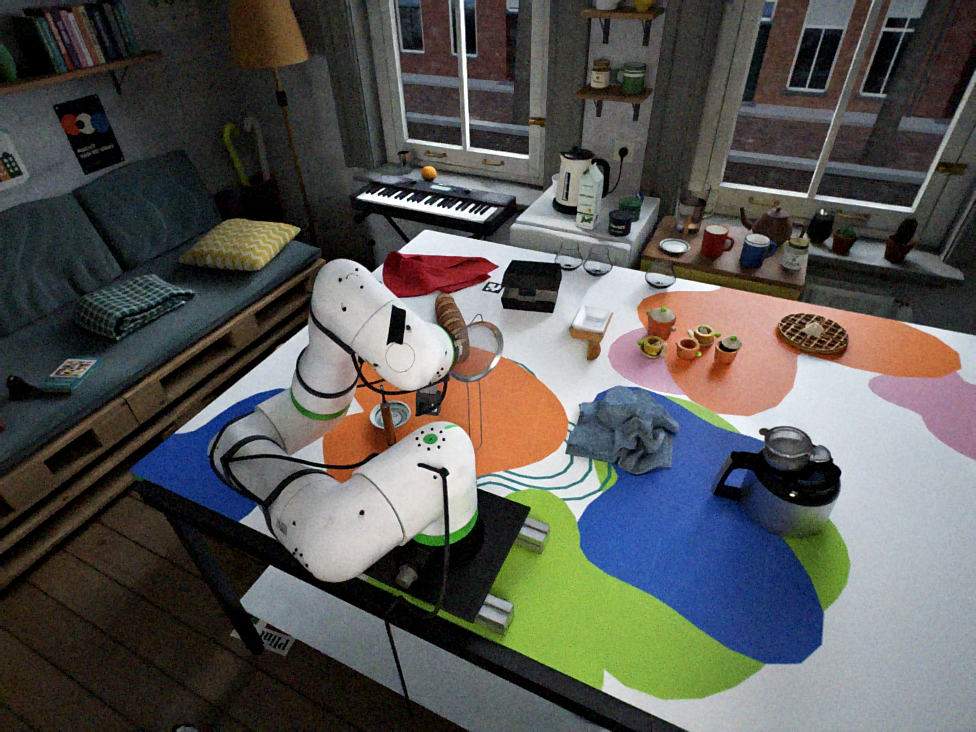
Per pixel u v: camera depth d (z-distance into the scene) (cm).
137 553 210.9
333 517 79.2
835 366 146.5
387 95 291.7
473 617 92.7
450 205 258.9
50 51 220.4
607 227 221.3
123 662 180.1
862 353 150.3
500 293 178.7
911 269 209.5
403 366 81.3
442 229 310.1
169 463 127.1
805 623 95.1
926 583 99.9
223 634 186.2
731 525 110.3
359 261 353.6
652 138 230.9
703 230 225.8
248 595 171.7
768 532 108.9
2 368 216.3
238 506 117.3
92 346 228.5
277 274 273.1
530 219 229.0
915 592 98.7
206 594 197.3
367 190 275.3
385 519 81.5
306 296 294.4
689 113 221.0
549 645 93.5
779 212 208.4
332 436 132.2
